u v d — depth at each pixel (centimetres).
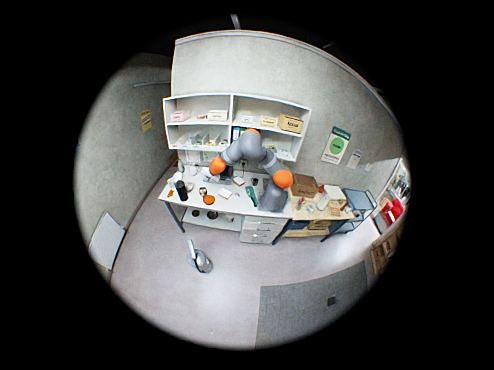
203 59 72.0
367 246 145.8
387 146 90.7
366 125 88.7
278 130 99.7
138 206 185.5
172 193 117.1
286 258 156.2
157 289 90.7
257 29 85.1
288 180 89.4
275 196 107.1
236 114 113.9
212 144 118.9
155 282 98.3
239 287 120.3
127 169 149.0
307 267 141.2
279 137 126.5
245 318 82.3
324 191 151.7
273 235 148.1
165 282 104.3
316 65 63.5
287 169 92.0
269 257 158.0
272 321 76.3
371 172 133.7
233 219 174.1
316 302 89.2
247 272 138.7
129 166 153.4
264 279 130.8
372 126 85.1
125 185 147.1
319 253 158.3
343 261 136.5
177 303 84.3
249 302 102.9
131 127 135.8
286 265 147.1
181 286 107.2
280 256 159.2
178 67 74.8
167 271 118.7
